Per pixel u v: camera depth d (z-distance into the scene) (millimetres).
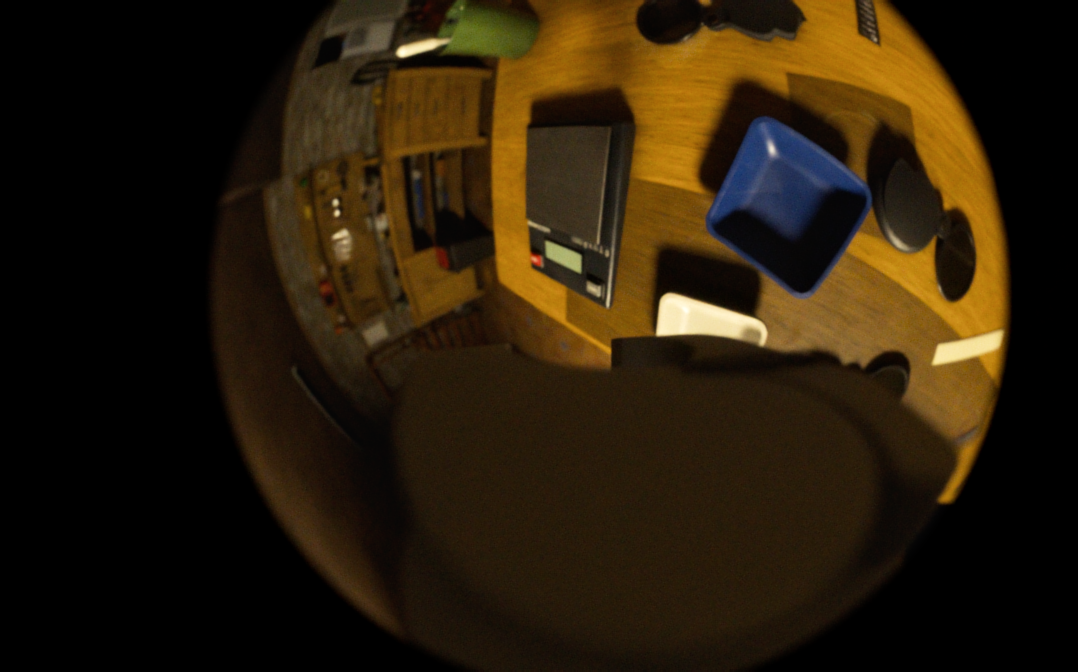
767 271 135
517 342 2619
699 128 141
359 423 1810
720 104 125
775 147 114
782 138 103
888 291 94
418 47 97
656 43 122
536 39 174
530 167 215
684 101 138
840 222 101
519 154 255
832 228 108
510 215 306
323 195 1102
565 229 218
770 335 165
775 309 156
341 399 1622
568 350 2029
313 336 1332
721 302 182
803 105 92
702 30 101
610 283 226
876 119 61
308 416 744
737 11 72
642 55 135
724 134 134
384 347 2192
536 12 155
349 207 1407
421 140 1255
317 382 1176
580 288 252
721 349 53
